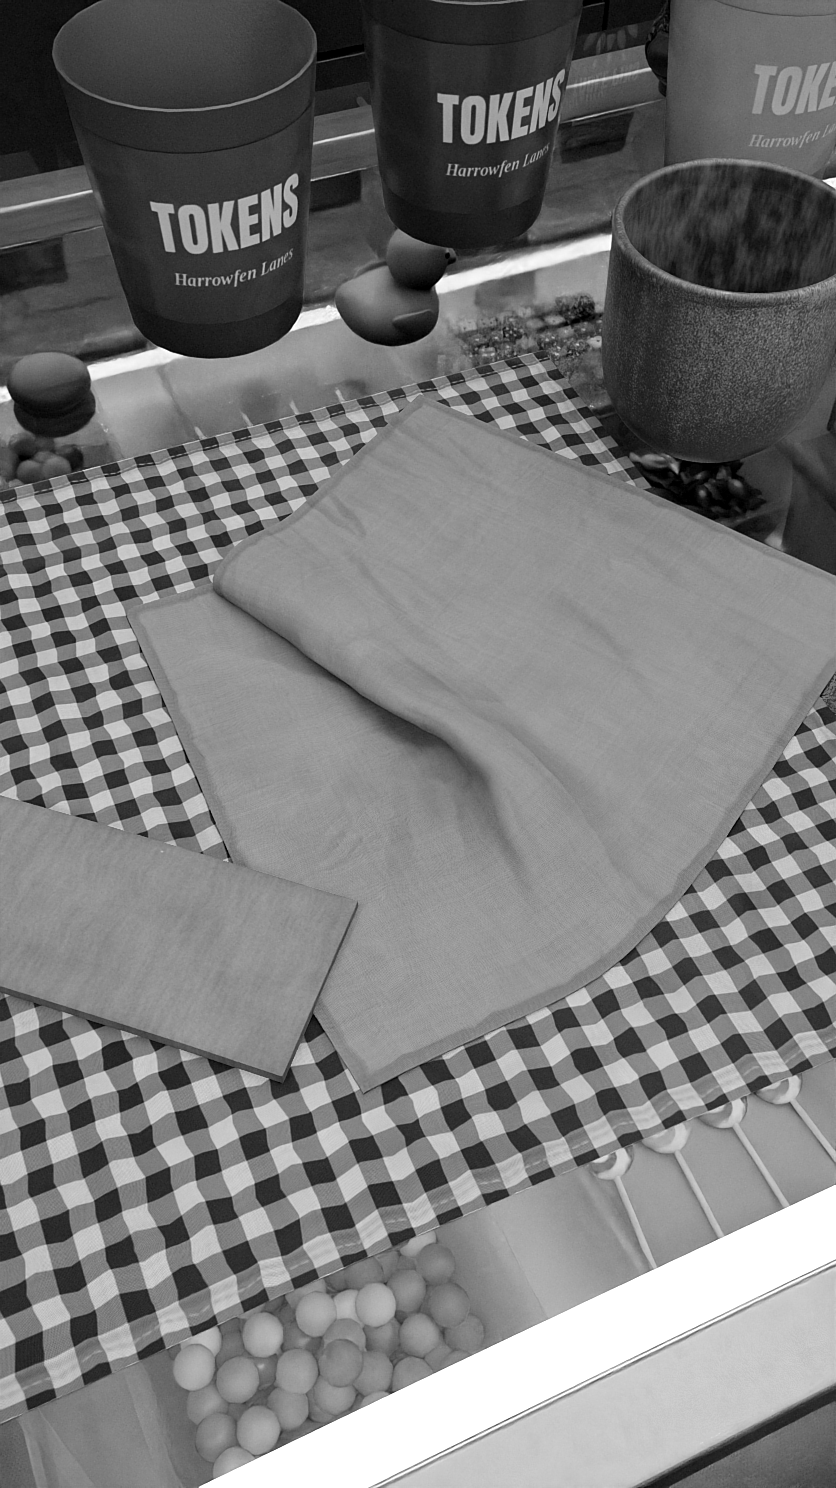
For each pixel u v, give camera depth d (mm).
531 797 406
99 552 491
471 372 556
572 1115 364
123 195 506
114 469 518
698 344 469
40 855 406
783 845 417
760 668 459
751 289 534
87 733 441
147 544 494
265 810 422
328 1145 358
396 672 437
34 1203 348
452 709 425
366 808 422
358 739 438
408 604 475
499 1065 372
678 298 461
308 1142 359
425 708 424
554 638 466
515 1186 352
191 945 388
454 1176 353
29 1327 330
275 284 544
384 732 440
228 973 383
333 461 522
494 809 409
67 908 395
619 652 462
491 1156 357
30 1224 345
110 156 495
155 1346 328
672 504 508
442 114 559
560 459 523
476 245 609
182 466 520
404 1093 367
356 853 412
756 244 522
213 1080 369
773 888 407
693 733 442
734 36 563
